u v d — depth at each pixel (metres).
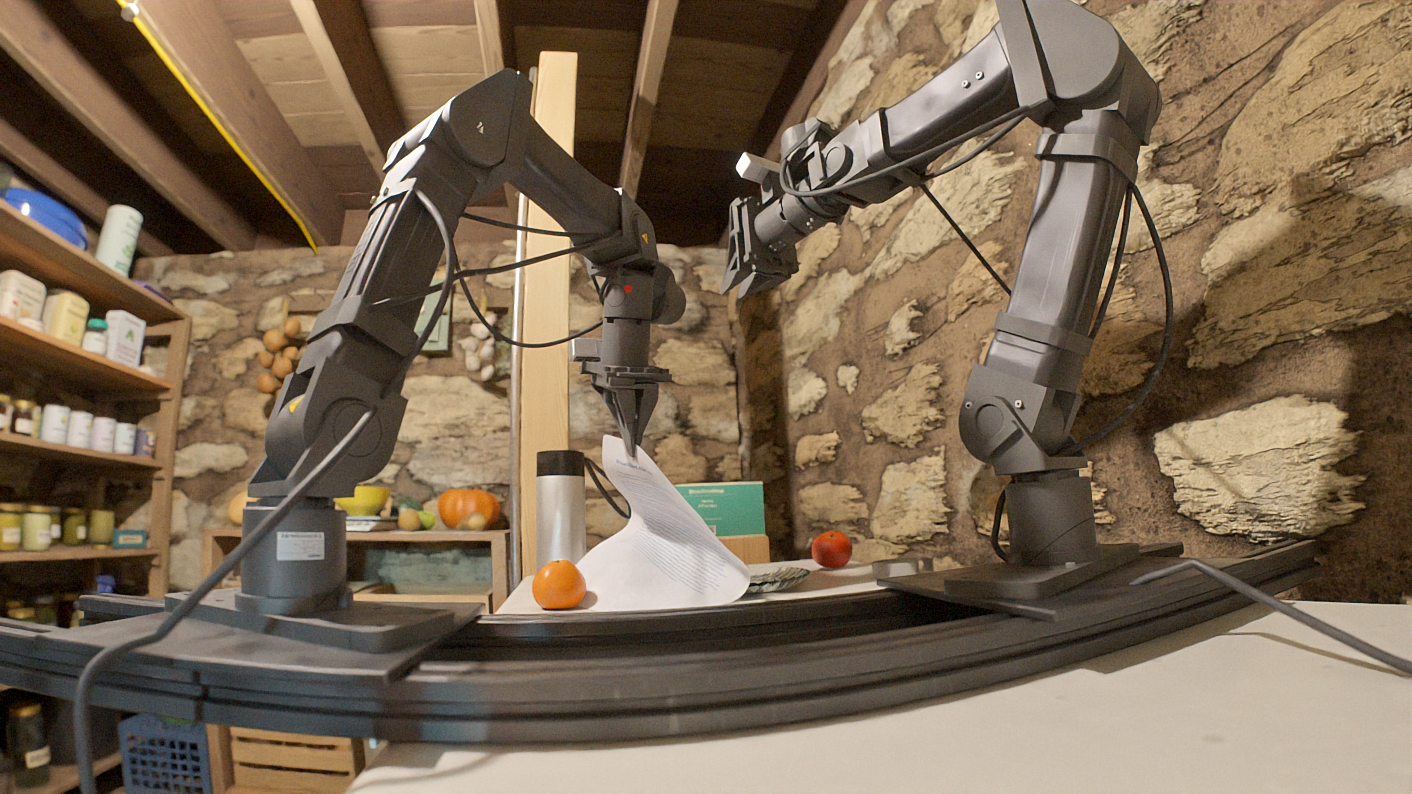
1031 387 0.336
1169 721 0.156
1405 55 0.207
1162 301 0.503
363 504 1.503
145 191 1.715
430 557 1.831
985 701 0.219
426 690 0.208
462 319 2.019
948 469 0.910
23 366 1.247
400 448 1.902
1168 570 0.241
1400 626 0.156
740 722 0.220
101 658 0.145
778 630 0.367
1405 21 0.198
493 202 2.222
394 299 0.327
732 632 0.363
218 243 2.005
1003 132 0.352
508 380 2.015
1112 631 0.250
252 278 1.913
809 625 0.370
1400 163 0.240
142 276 1.820
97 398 1.596
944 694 0.232
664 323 0.702
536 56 1.450
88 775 0.127
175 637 0.210
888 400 1.069
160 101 1.315
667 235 2.356
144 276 1.823
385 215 0.353
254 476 0.298
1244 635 0.219
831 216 0.572
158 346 1.785
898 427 1.039
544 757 0.198
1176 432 0.474
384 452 0.316
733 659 0.243
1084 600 0.243
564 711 0.218
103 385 1.548
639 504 0.703
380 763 0.183
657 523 0.694
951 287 0.869
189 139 1.506
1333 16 0.252
